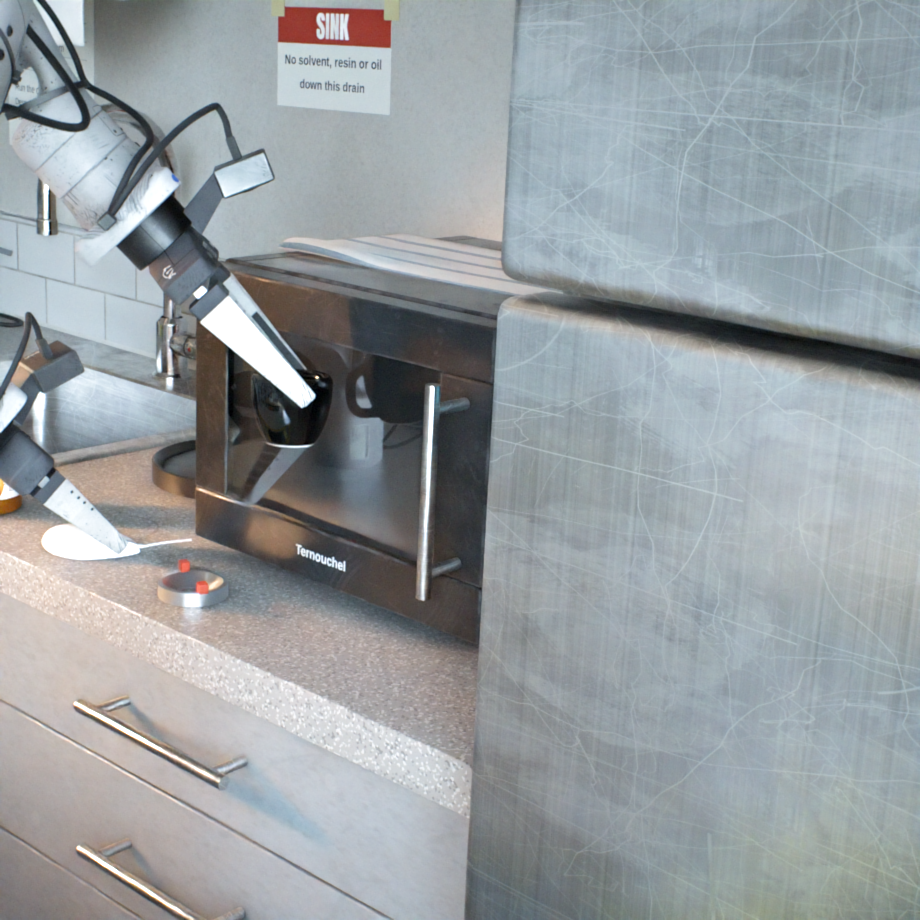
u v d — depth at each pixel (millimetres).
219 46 2072
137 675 1407
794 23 768
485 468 1218
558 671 940
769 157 789
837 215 770
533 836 977
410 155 1879
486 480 1220
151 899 1372
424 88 1847
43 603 1416
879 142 749
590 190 866
